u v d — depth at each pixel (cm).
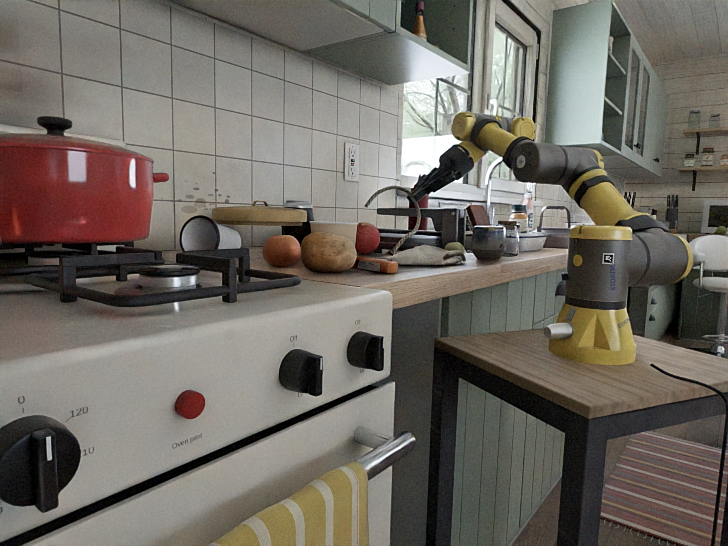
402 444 50.2
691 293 424.0
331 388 50.6
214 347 38.6
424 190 115.6
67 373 30.2
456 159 116.1
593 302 76.1
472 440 106.3
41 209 58.4
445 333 93.1
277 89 129.2
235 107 119.4
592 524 60.6
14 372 28.0
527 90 278.6
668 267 80.1
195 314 42.1
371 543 58.1
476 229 107.2
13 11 82.5
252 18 112.2
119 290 51.5
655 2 344.1
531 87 278.4
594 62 276.0
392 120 171.4
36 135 60.4
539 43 282.5
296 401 46.6
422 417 97.4
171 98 106.1
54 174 58.3
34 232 58.8
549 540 157.2
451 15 150.1
